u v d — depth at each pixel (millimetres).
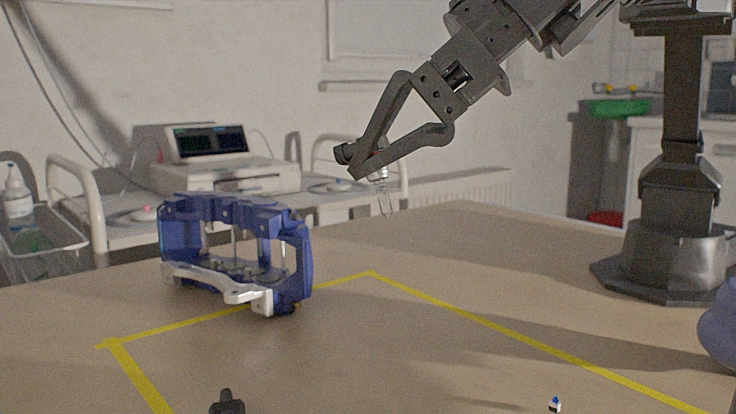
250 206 707
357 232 1099
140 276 859
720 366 578
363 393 533
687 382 548
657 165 766
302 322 691
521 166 2659
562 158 2864
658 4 505
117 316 713
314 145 1789
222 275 727
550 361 591
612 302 746
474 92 303
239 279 762
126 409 510
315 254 962
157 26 1532
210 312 723
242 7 1673
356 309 729
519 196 2688
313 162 1814
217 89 1667
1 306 747
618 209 3072
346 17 2007
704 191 761
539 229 1112
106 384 552
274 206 702
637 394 528
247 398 526
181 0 1560
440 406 511
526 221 1175
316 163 1817
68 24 1399
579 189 3014
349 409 507
